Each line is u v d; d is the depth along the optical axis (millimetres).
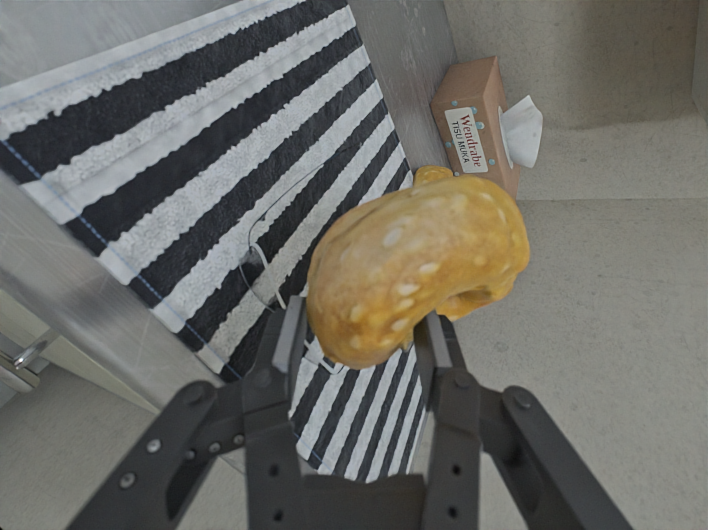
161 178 169
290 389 125
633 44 485
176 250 173
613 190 619
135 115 161
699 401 370
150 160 166
